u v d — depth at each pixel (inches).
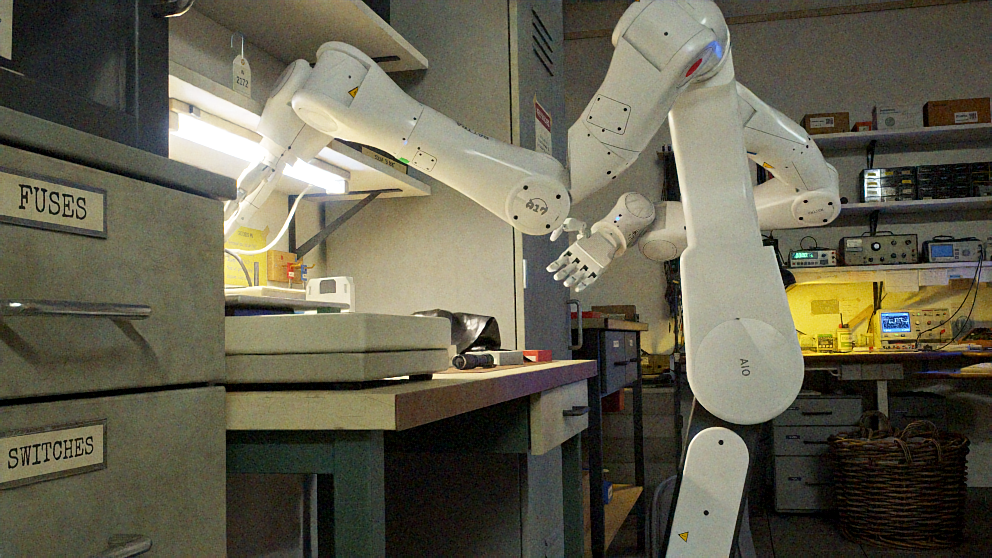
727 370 53.06
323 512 80.39
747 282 53.05
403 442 59.43
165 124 31.46
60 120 26.52
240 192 49.12
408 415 33.05
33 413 22.60
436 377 46.37
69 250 24.03
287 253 78.43
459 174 50.88
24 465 22.15
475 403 41.52
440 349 44.08
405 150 50.38
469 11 83.29
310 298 51.64
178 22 65.04
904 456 149.64
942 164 190.31
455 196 82.71
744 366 52.84
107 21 31.85
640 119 49.18
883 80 200.86
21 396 22.28
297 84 50.67
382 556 33.85
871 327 197.88
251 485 72.43
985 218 195.05
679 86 49.90
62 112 26.61
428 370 42.04
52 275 23.40
